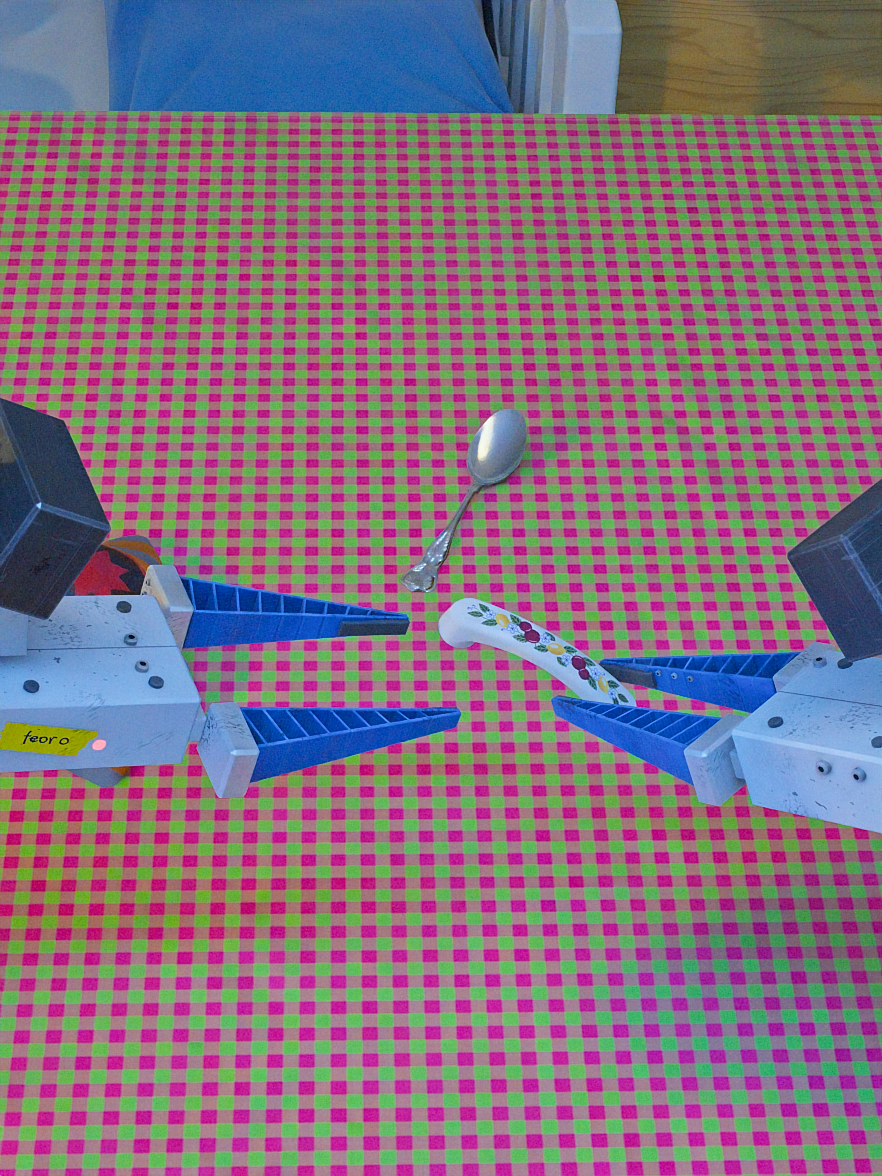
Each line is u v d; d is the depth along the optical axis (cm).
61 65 225.7
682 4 216.8
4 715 88.3
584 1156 103.8
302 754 93.5
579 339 143.5
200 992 109.3
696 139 158.7
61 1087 105.5
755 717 92.4
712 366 142.1
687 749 92.9
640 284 147.5
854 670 93.3
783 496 134.1
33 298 144.8
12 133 157.0
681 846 116.2
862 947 112.2
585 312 145.4
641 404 139.4
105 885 113.5
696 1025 108.8
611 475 135.0
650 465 135.7
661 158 157.0
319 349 142.2
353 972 110.3
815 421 138.8
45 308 144.2
